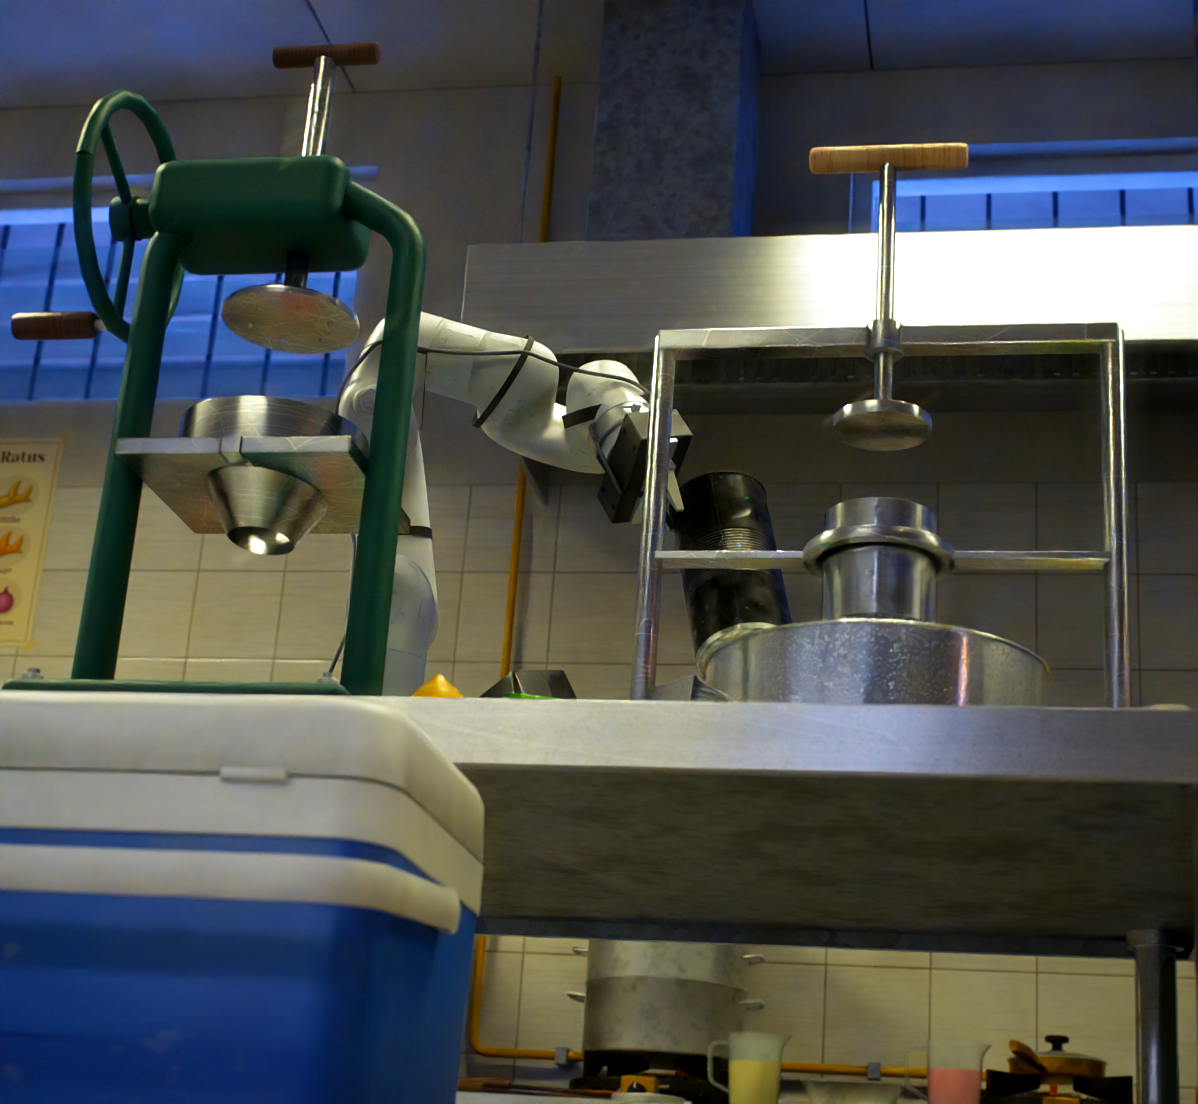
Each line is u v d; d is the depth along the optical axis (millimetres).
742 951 3678
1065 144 4455
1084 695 4016
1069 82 4493
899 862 1825
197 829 1166
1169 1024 2013
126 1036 1135
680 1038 3548
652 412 1884
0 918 1172
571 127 4681
